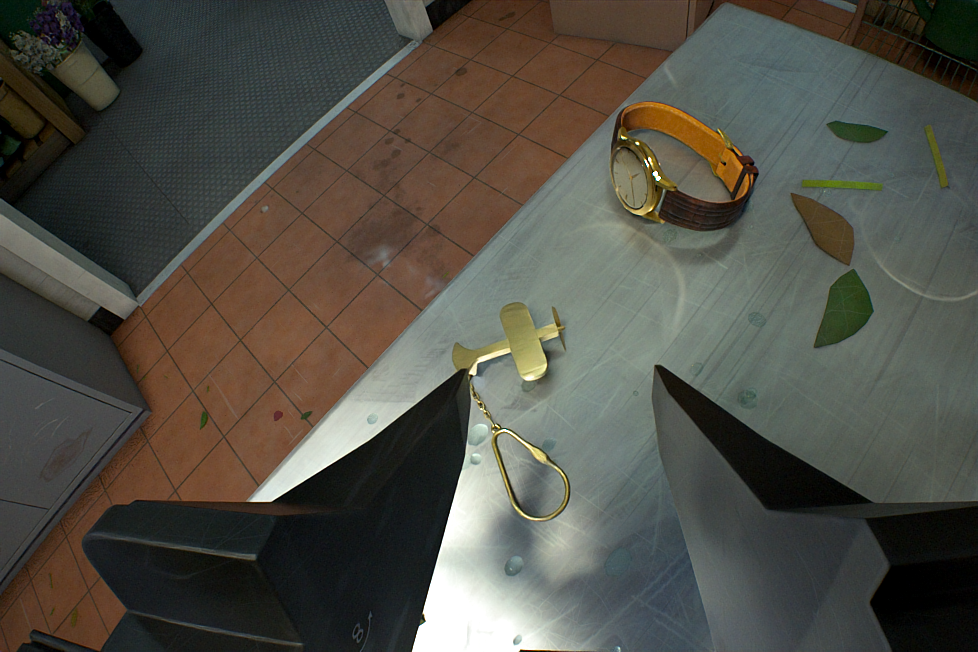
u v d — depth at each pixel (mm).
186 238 1656
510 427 231
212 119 1954
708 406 97
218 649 56
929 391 191
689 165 271
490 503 218
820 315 218
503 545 209
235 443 1256
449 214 1415
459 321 261
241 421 1281
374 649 76
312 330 1352
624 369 230
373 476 82
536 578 200
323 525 63
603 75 1524
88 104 2414
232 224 1624
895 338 205
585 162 288
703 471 88
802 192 247
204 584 53
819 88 274
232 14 2389
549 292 257
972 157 231
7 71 1823
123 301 1524
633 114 270
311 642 58
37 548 1260
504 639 193
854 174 245
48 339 1159
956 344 196
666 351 229
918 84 260
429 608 204
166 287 1576
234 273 1521
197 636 58
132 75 2403
